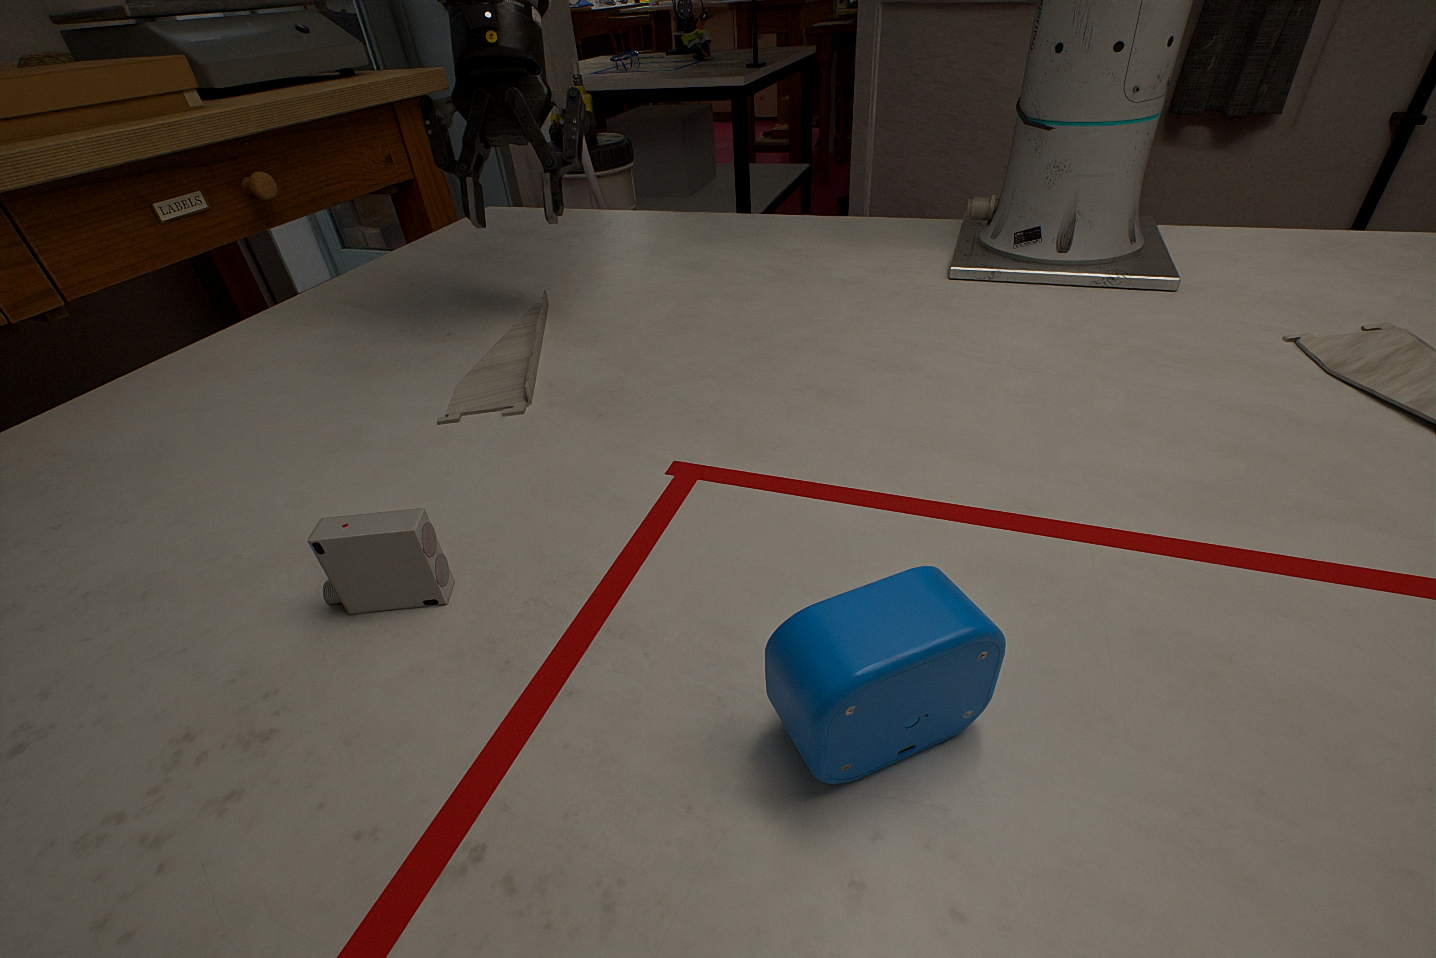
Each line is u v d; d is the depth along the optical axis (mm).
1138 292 634
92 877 262
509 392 553
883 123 1798
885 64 1728
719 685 313
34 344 1193
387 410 550
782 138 4058
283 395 584
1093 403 485
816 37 6028
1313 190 1707
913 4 1560
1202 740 275
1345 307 580
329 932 240
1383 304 579
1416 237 697
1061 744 278
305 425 539
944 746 281
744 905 238
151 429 551
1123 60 577
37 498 480
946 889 238
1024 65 1268
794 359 573
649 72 2607
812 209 3531
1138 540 370
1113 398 488
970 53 1407
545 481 454
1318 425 444
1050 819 254
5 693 338
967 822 255
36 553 429
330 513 442
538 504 434
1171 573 349
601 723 301
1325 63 1568
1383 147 1617
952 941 225
